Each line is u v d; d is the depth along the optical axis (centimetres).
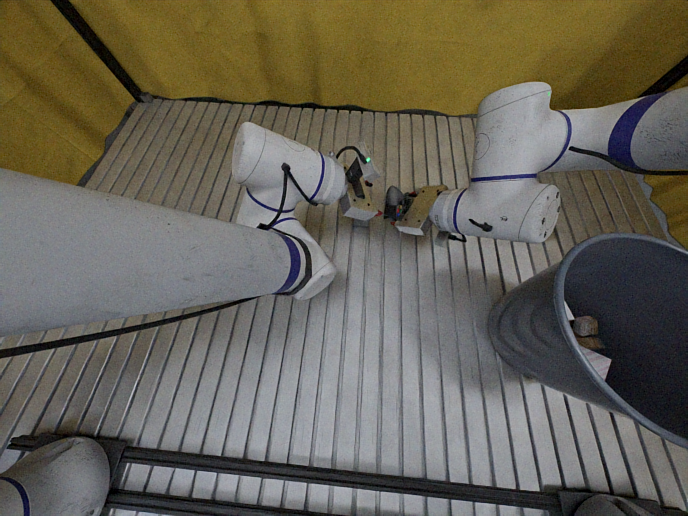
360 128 86.7
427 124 85.8
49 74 66.0
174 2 65.1
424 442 49.1
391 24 64.5
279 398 51.9
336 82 81.5
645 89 73.8
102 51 74.5
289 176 37.1
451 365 54.5
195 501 44.6
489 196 39.0
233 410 52.0
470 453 48.1
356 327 57.8
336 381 53.2
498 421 50.3
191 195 73.3
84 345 56.2
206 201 72.8
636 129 29.3
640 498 43.8
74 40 70.8
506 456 47.9
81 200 13.6
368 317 58.8
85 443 45.1
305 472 45.3
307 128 85.0
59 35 67.6
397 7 61.2
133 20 69.3
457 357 56.3
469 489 44.4
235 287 23.9
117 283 14.4
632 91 75.0
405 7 61.1
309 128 85.4
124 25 70.0
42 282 11.6
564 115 35.2
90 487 41.3
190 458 46.2
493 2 59.2
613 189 74.3
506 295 52.2
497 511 45.3
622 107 31.8
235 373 53.8
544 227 35.7
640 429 49.7
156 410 51.0
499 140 36.1
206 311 28.1
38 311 12.0
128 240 14.8
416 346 56.1
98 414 50.7
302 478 45.0
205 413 50.8
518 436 49.2
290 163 36.8
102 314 15.0
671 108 26.5
